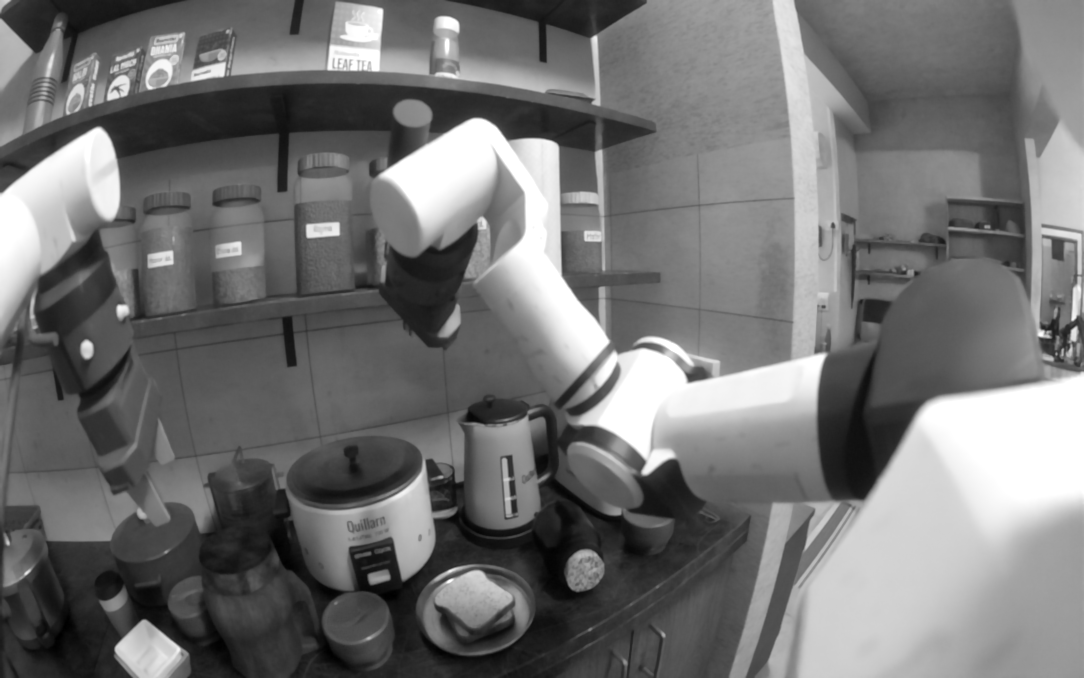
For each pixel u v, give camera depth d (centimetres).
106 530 44.1
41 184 9.2
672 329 91.7
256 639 32.5
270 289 66.7
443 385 89.4
